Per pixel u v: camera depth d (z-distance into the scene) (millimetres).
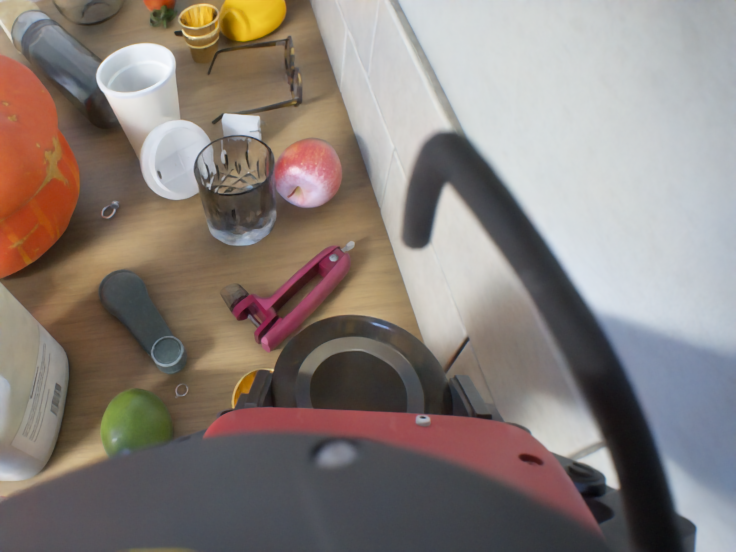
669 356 204
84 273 593
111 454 430
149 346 515
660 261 202
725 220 172
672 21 182
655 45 190
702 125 176
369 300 515
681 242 191
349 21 583
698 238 184
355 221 569
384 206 546
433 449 139
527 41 268
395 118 470
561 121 250
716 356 183
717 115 170
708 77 171
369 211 573
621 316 228
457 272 378
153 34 829
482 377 363
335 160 541
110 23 868
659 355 209
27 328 442
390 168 506
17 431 419
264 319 507
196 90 736
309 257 554
